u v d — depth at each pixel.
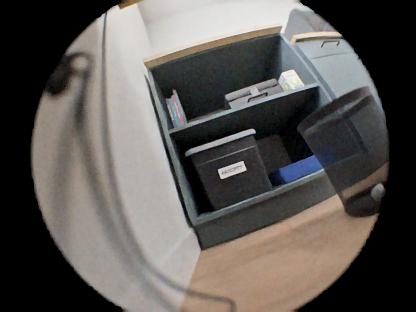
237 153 0.651
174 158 0.610
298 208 0.580
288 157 1.180
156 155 0.502
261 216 0.581
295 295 0.175
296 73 0.780
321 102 0.693
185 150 0.892
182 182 0.583
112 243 0.177
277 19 1.633
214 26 1.631
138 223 0.256
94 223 0.162
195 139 0.791
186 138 0.743
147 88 0.719
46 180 0.119
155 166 0.454
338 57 0.686
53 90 0.133
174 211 0.476
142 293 0.167
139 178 0.324
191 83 0.928
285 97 0.683
